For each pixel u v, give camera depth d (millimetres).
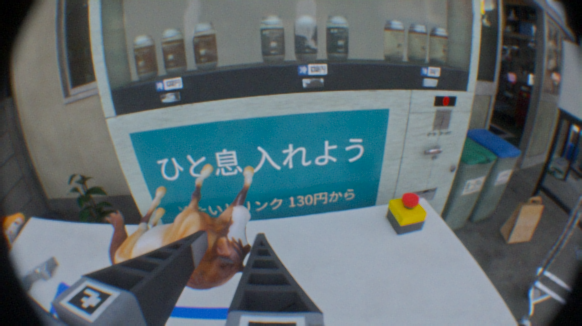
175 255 93
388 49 519
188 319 317
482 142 1245
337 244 477
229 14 487
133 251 164
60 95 946
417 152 608
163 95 435
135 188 525
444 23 559
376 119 542
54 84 902
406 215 465
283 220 551
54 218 1002
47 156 1078
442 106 554
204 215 181
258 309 73
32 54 741
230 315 57
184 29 483
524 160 1865
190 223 164
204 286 115
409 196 483
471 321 267
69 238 437
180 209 573
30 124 938
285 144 536
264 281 85
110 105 423
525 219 1052
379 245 464
